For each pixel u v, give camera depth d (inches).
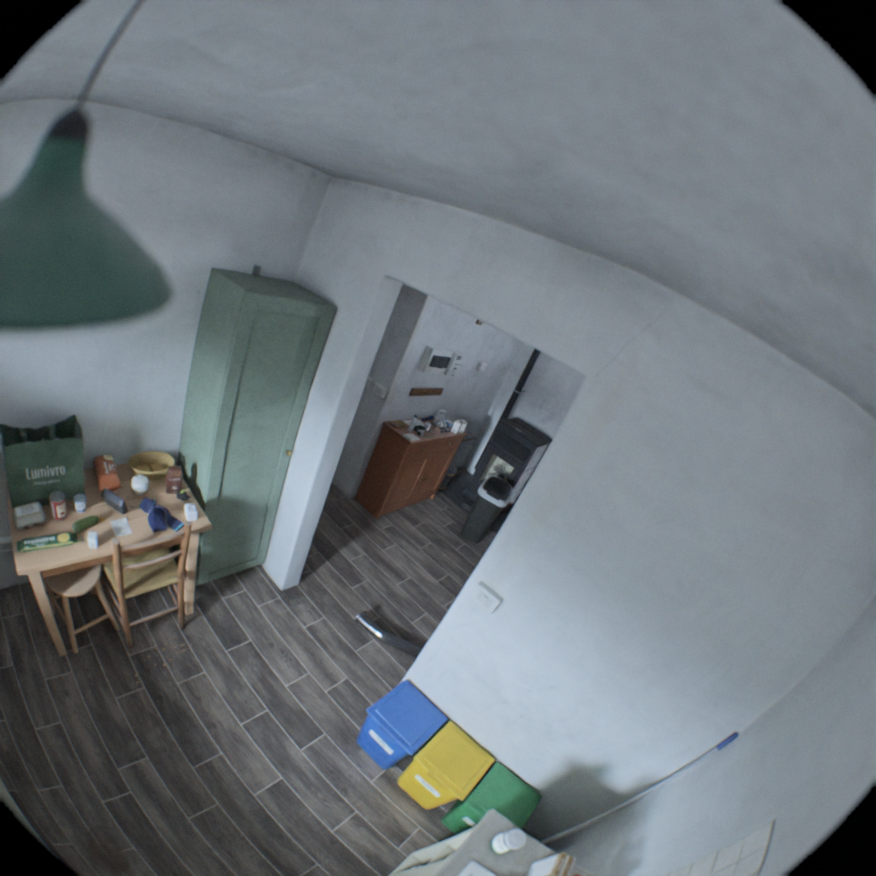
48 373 51.46
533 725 59.48
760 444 38.53
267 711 69.46
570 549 53.68
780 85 6.05
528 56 12.75
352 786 61.94
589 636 52.89
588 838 48.52
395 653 96.61
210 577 88.00
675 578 45.47
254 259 72.49
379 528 140.47
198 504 73.48
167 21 12.34
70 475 54.81
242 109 34.13
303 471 86.63
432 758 60.13
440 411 157.87
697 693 43.47
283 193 68.40
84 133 8.79
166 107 37.09
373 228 68.67
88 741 43.98
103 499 60.98
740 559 40.49
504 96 17.66
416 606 114.48
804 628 34.80
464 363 156.88
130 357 63.43
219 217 62.14
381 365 132.23
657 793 44.78
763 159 10.83
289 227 74.01
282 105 29.85
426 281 63.15
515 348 183.43
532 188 31.70
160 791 44.33
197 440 75.09
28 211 7.86
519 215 44.73
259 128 42.94
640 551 48.05
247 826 46.53
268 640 84.84
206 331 68.91
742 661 39.94
